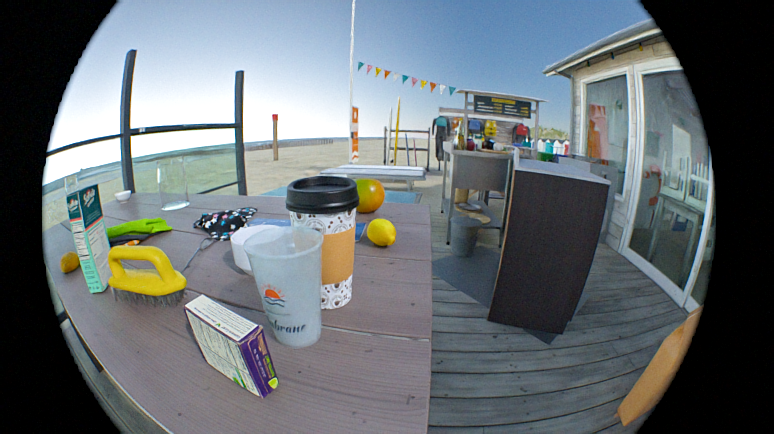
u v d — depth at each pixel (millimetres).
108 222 587
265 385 180
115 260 255
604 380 757
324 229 280
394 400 191
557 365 948
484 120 7277
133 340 196
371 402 189
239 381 183
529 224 1138
